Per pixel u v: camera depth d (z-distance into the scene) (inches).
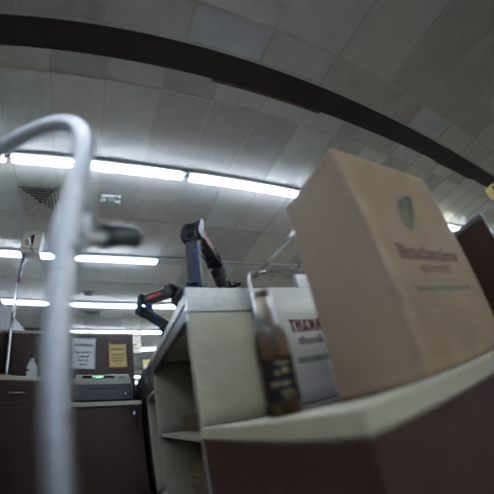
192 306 31.86
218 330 31.68
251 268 272.87
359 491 8.81
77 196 12.10
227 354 30.61
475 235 26.04
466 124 118.18
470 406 11.42
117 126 129.35
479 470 9.62
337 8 71.43
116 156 144.42
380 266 16.69
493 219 294.87
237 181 175.75
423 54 86.30
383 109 107.11
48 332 9.09
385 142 169.56
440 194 230.07
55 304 9.65
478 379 12.64
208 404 27.01
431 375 13.34
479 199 249.18
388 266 16.45
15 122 111.03
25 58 89.21
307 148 165.44
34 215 165.30
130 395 70.38
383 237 17.89
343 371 18.73
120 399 68.84
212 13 68.80
